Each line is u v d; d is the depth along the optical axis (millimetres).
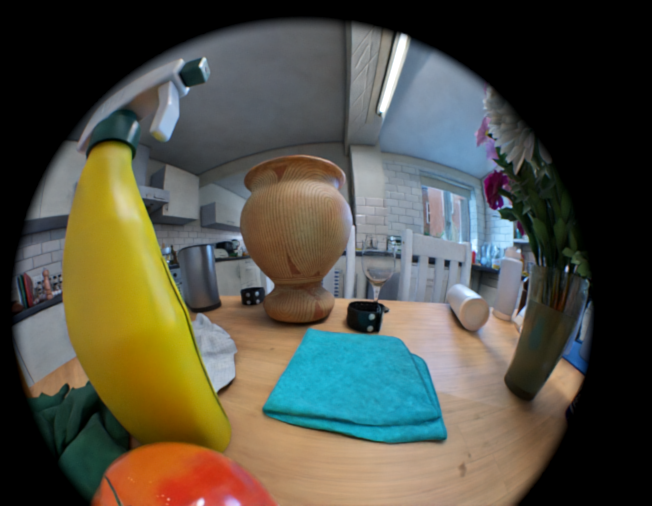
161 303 56
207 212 2106
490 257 1128
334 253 262
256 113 834
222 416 94
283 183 200
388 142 1135
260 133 1170
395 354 188
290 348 235
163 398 54
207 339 198
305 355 198
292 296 297
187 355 69
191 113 587
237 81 398
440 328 259
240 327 306
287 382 153
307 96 660
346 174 1530
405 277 584
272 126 1072
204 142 1086
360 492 58
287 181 200
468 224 1444
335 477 71
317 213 206
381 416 107
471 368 140
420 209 1473
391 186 1463
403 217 1564
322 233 223
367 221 1468
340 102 710
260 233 225
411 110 600
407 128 843
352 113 714
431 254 550
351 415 111
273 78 432
